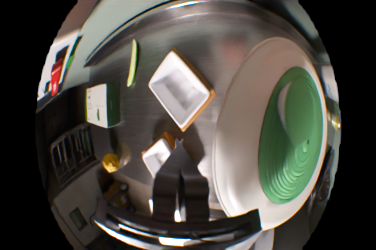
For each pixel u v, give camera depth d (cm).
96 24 16.3
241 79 11.3
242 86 11.1
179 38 27.5
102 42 31.9
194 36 26.3
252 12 17.0
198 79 23.5
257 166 11.0
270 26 18.1
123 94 36.9
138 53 32.2
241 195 12.5
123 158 43.2
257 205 11.9
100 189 160.3
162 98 27.2
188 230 7.6
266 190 11.0
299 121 5.5
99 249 131.8
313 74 5.3
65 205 40.8
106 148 46.9
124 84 36.1
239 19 21.3
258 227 7.4
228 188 13.4
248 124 10.9
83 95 200.7
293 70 7.4
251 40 21.9
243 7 16.5
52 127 145.4
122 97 37.3
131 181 177.5
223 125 13.0
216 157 14.3
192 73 23.6
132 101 36.1
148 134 36.3
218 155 13.9
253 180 11.5
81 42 18.3
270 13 12.6
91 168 147.2
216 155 14.3
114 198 156.8
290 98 5.6
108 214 7.0
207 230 7.7
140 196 178.5
